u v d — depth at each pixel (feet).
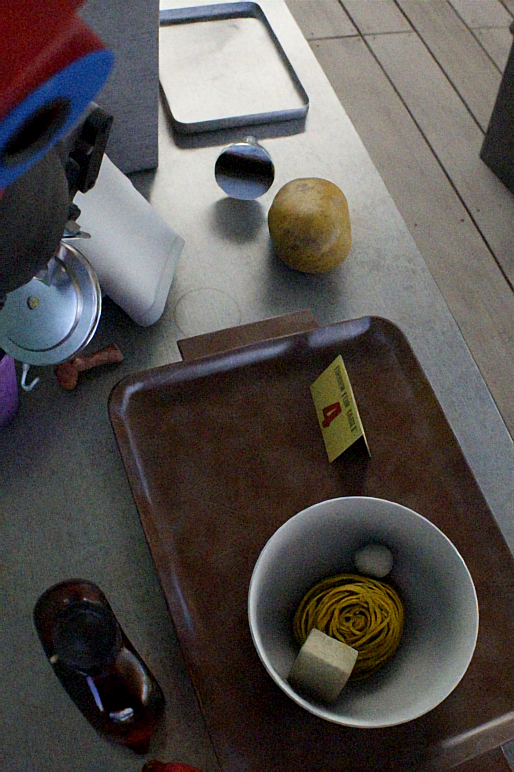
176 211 2.448
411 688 1.736
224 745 1.689
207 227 2.430
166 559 1.893
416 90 7.146
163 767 1.559
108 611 1.168
